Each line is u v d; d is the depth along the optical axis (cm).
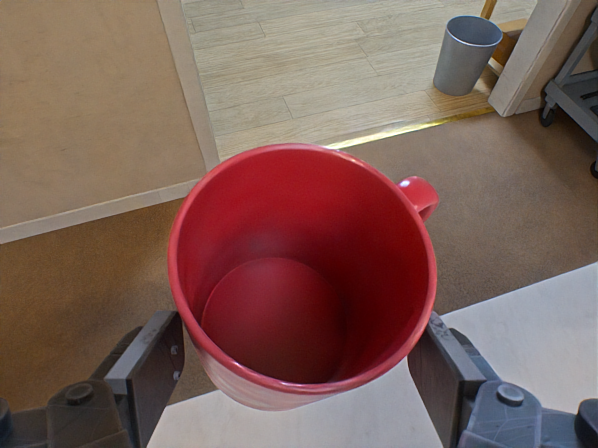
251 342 18.7
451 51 177.3
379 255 15.2
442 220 152.9
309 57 211.6
